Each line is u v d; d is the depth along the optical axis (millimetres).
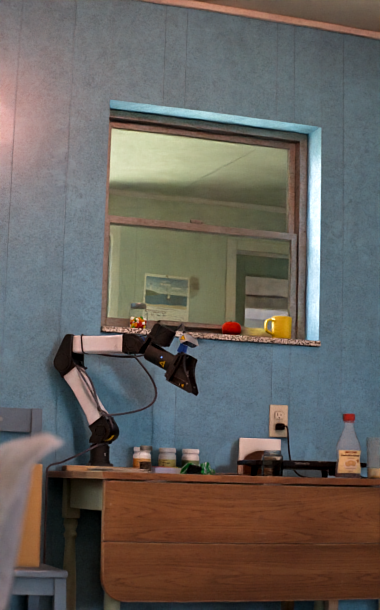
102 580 3721
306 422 4718
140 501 3785
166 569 3789
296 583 3924
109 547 3738
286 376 4710
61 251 4473
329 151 4870
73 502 4253
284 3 4731
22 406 4368
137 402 4508
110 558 3735
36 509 3940
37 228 4453
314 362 4754
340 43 4941
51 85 4524
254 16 4807
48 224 4467
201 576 3823
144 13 4675
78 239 4499
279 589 3903
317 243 4836
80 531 4389
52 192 4484
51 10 4553
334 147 4880
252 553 3886
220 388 4618
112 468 3984
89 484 4100
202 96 4717
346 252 4848
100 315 4496
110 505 3753
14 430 4285
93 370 4467
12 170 4444
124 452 4473
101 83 4589
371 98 4960
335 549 3981
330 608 4144
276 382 4694
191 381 4202
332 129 4885
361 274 4860
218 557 3848
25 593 3793
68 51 4559
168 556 3795
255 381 4667
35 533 3931
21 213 4439
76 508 4297
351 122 4917
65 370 4319
